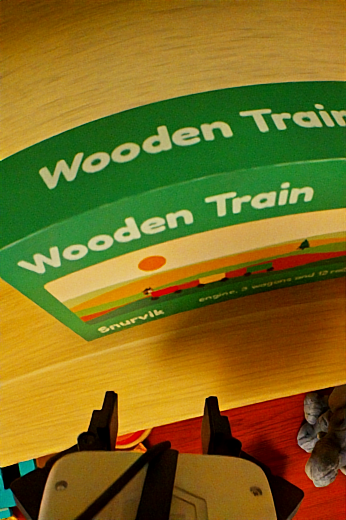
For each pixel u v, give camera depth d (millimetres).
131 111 131
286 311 282
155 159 131
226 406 284
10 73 111
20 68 110
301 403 703
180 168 132
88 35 106
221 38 131
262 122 132
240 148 132
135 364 281
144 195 133
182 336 281
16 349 280
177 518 139
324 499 705
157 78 156
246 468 167
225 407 285
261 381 282
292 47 143
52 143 131
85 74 135
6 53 95
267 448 703
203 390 282
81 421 281
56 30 94
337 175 145
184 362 282
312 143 132
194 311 281
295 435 703
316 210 176
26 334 280
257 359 282
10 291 279
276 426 703
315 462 445
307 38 135
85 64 127
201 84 169
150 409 281
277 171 137
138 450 684
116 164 131
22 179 130
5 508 552
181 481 152
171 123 131
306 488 704
